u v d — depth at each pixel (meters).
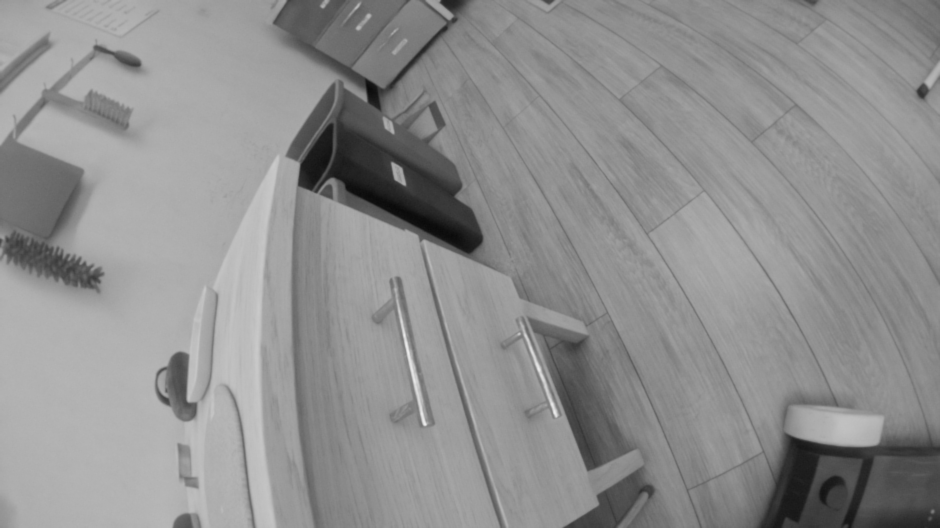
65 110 0.473
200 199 0.806
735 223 0.676
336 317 0.304
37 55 0.350
